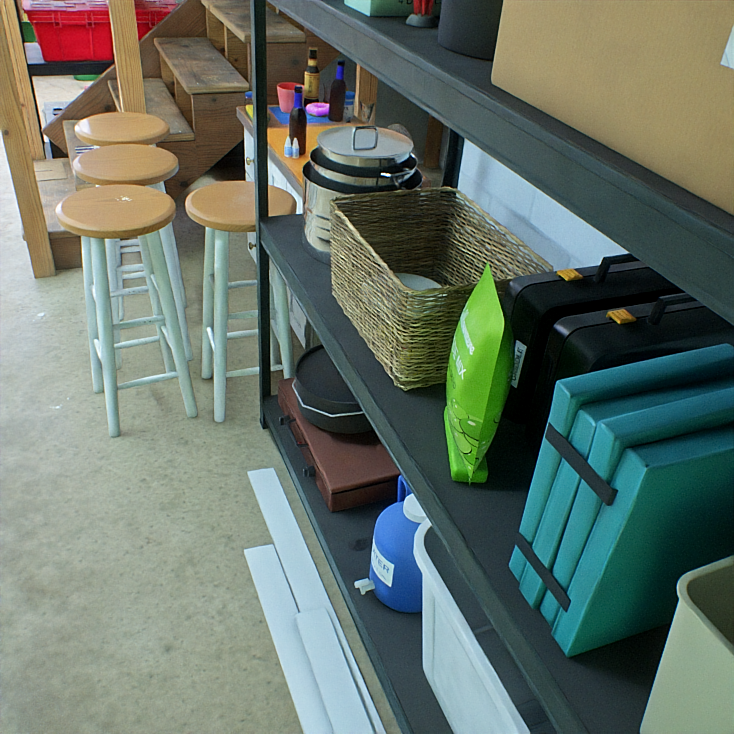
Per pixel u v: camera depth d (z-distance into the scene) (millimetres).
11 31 3401
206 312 2465
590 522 863
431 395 1414
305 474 2071
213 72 3168
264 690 1700
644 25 643
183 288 2992
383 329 1415
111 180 2247
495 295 1088
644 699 926
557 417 880
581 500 866
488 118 858
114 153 2417
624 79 677
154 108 3324
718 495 851
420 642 1697
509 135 823
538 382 1211
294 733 1623
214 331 2291
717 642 692
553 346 1145
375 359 1500
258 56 1778
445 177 2178
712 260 587
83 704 1643
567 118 762
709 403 837
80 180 3081
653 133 655
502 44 848
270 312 2318
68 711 1628
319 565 2006
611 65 689
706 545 918
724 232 571
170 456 2315
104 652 1750
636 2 648
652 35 637
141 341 2503
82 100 3675
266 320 2244
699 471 801
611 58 688
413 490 1278
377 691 1718
